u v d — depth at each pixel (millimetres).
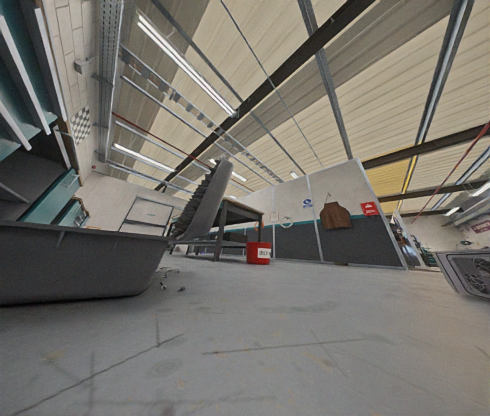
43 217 1050
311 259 2420
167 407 71
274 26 1921
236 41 2084
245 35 2016
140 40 2135
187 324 153
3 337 115
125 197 4328
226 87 2663
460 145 3624
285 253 2790
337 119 3132
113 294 207
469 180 5054
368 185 2287
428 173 4807
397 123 3152
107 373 88
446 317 220
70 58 1399
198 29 1987
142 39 2133
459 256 391
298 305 234
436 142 3358
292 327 160
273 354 114
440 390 91
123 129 3793
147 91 2837
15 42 362
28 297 168
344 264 1862
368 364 110
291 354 116
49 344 110
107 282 205
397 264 1731
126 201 4320
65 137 772
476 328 187
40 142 806
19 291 166
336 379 94
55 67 477
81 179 1291
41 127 564
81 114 2047
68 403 71
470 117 2933
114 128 3706
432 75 2320
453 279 422
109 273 209
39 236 184
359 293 347
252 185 6386
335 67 2293
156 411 69
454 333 169
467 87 2448
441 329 178
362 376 98
